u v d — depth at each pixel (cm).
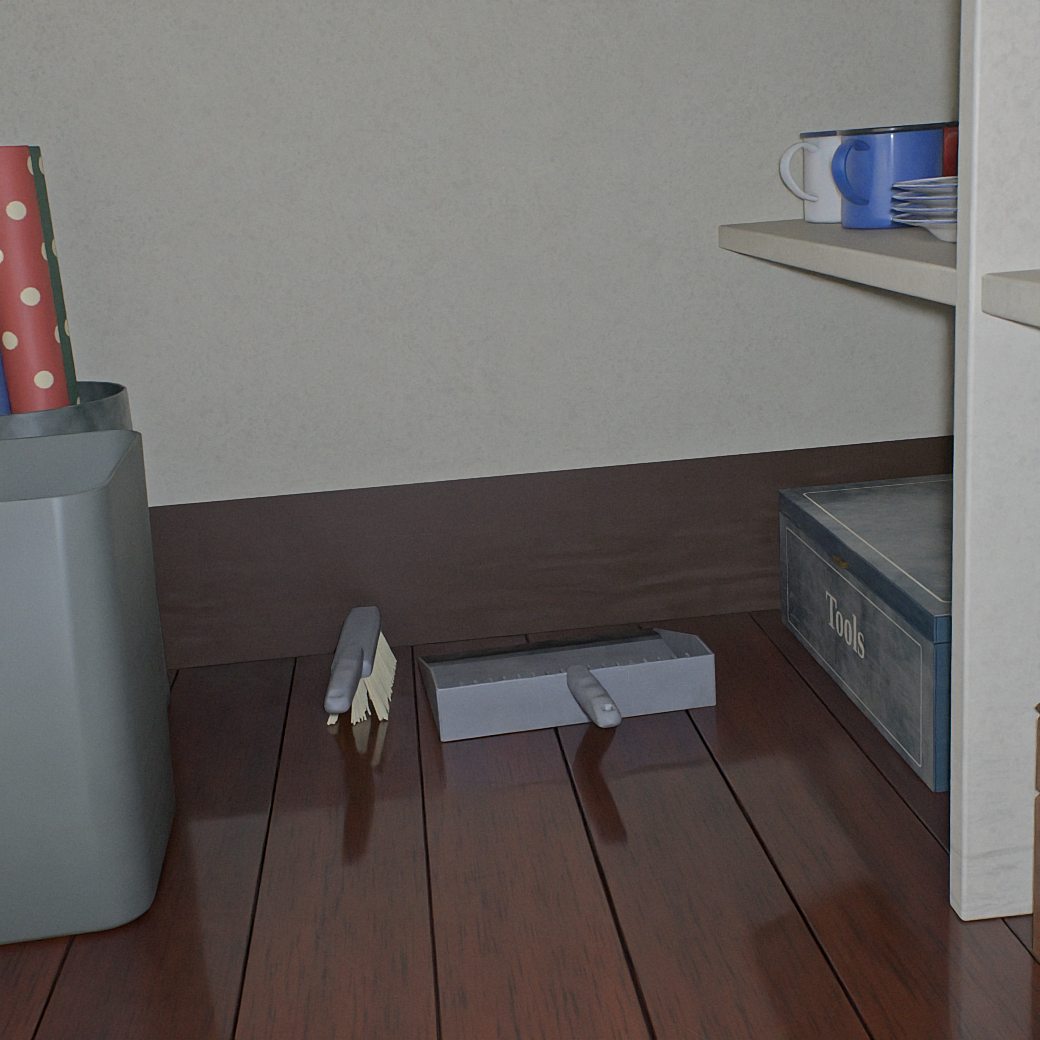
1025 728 84.0
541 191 132.9
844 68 133.1
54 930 91.8
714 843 98.6
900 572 110.3
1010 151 75.2
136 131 127.7
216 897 96.0
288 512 138.0
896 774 107.2
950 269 80.7
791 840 98.3
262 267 131.9
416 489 138.8
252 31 126.7
